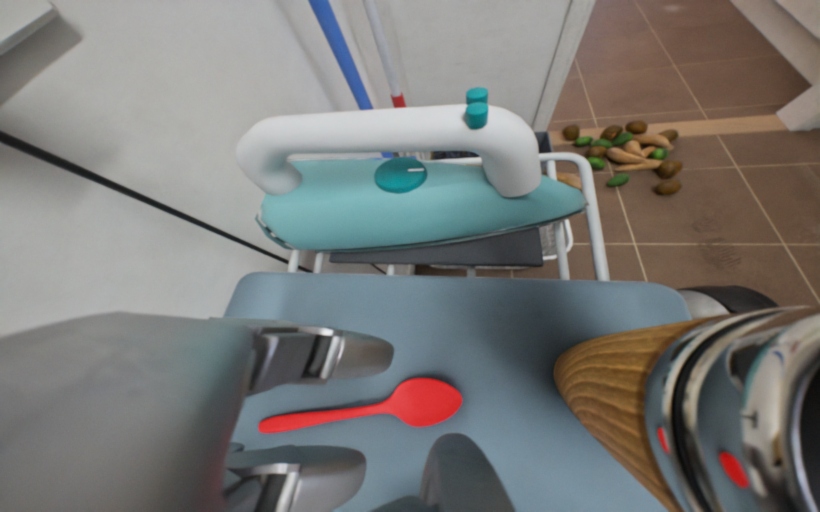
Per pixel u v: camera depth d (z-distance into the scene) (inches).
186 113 9.11
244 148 7.24
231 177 10.86
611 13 71.76
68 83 6.41
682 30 63.50
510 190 7.78
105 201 7.09
